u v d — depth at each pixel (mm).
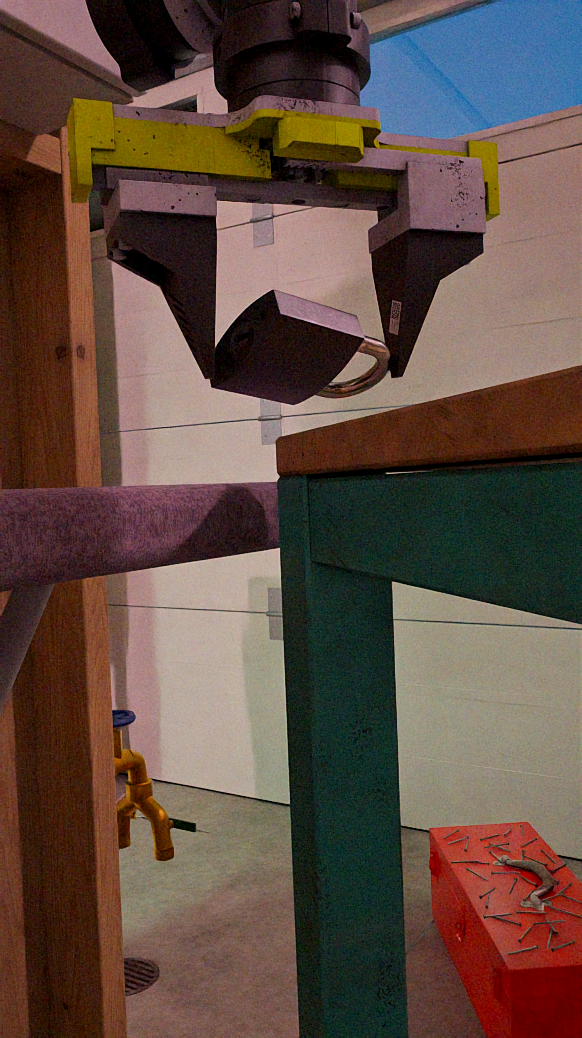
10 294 958
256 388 357
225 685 2424
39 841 979
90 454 937
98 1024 943
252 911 1766
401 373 376
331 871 318
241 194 349
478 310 1990
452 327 2023
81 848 944
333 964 319
